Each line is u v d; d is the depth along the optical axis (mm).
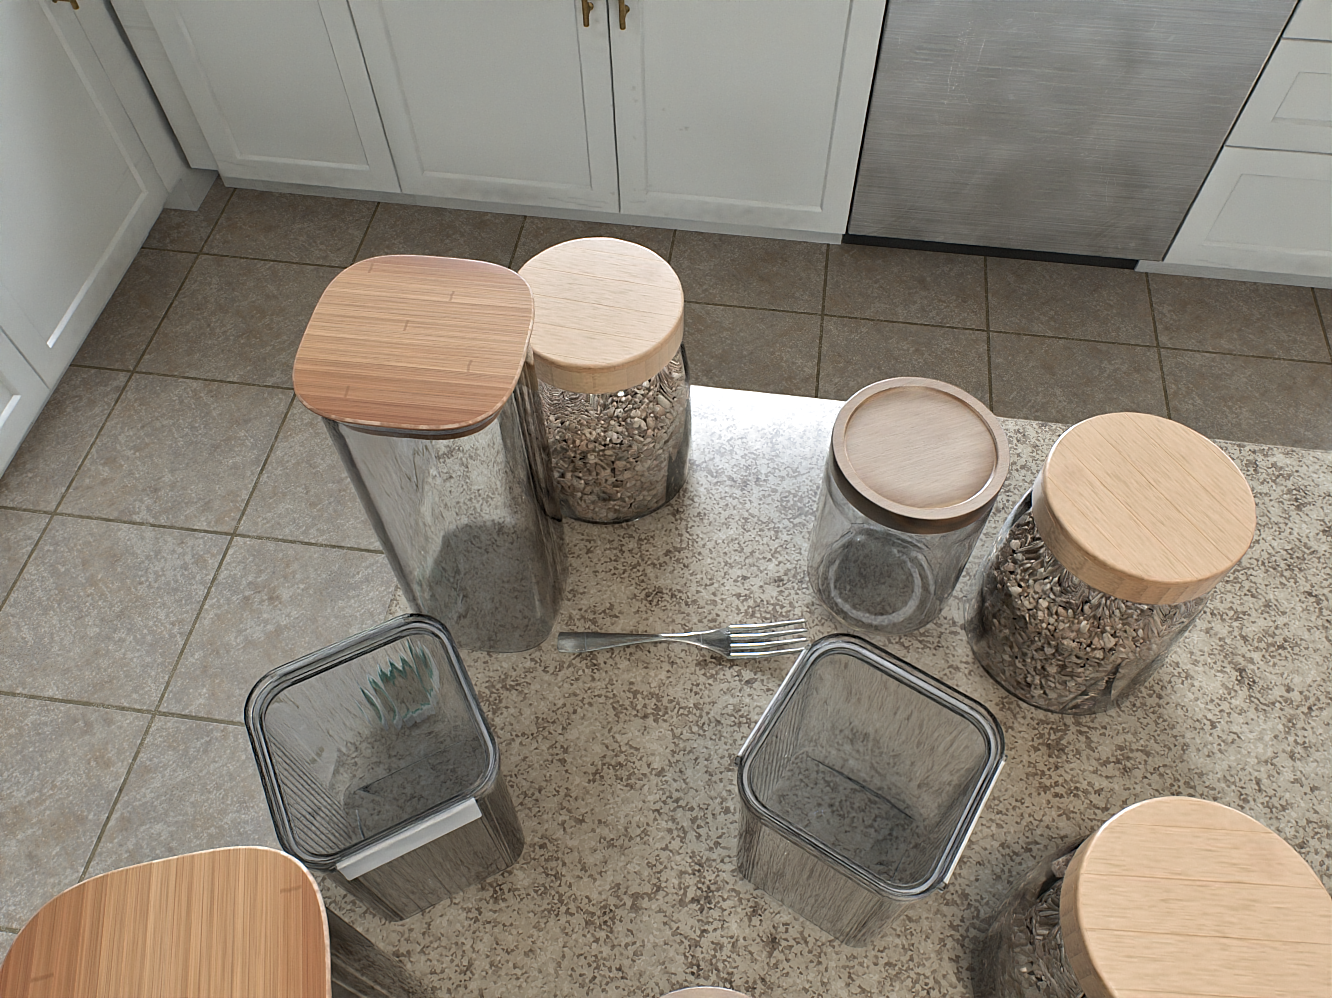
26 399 1780
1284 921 433
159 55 1950
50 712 1626
